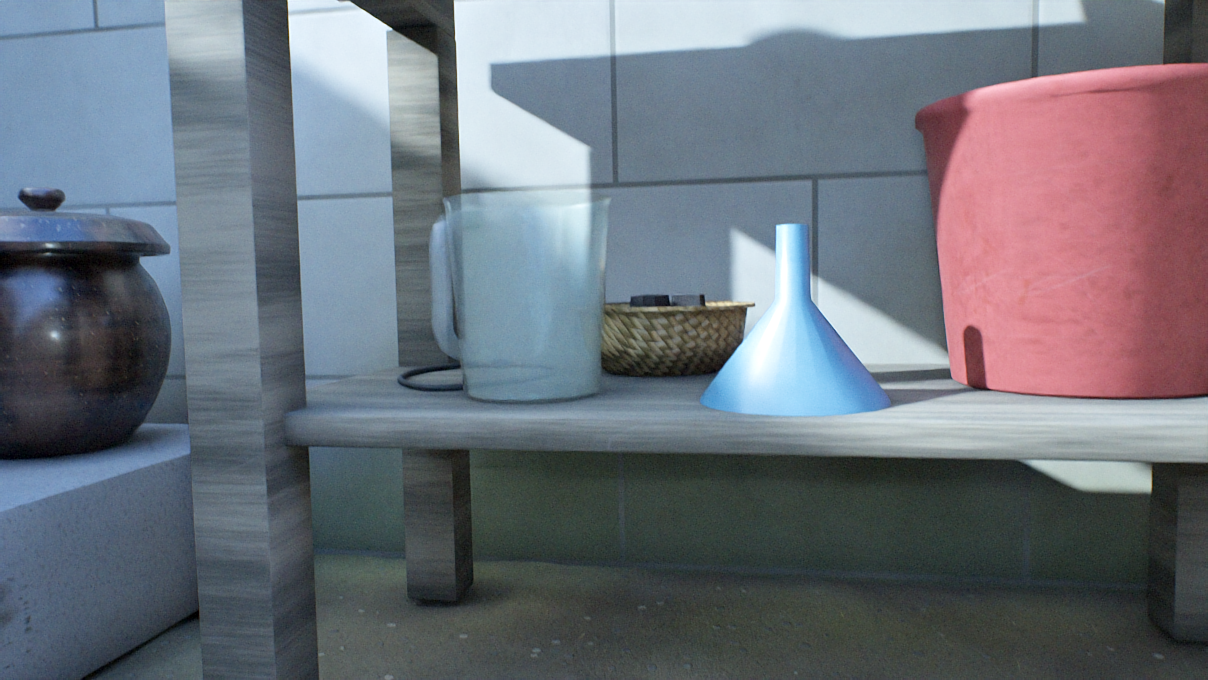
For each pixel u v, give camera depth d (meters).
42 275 0.722
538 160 0.884
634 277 0.874
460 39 0.889
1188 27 0.658
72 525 0.646
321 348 0.945
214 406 0.503
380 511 0.947
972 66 0.800
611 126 0.867
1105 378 0.504
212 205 0.493
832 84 0.824
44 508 0.621
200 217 0.495
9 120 0.997
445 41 0.783
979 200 0.534
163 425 0.923
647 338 0.648
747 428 0.466
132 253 0.796
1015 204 0.514
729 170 0.848
